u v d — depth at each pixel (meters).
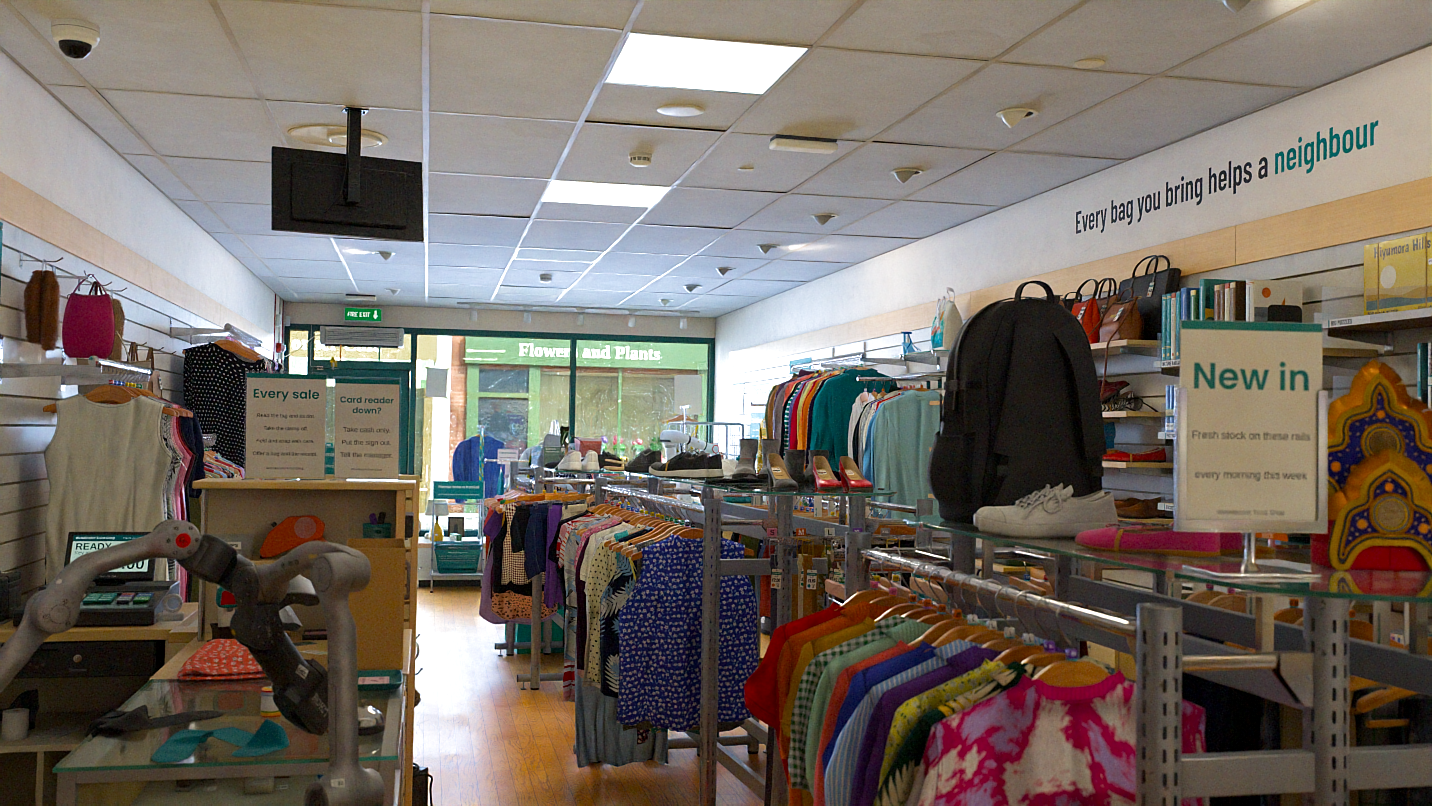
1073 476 2.808
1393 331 4.016
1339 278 4.260
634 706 4.327
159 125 5.283
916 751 1.902
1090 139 5.234
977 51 4.067
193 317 7.719
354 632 2.031
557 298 11.898
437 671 7.981
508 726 6.536
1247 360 1.825
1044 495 2.464
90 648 3.666
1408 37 3.851
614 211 7.138
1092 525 2.410
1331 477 1.908
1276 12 3.645
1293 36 3.856
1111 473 5.647
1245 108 4.722
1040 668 1.955
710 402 13.601
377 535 3.664
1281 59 4.090
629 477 7.790
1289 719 2.359
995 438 2.753
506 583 7.613
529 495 7.263
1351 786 1.716
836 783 2.114
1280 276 4.556
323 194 4.931
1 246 4.223
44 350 4.742
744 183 6.287
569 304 12.457
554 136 5.341
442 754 5.951
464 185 6.472
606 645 4.666
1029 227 6.518
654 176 6.134
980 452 2.756
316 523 3.631
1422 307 3.755
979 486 2.749
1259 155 4.717
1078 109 4.756
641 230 7.799
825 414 7.973
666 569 4.368
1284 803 2.366
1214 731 2.715
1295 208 4.513
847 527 4.369
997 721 1.862
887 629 2.426
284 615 2.437
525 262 9.379
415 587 4.063
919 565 2.450
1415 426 1.912
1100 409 2.801
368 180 5.022
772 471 4.533
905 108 4.786
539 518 7.230
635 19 3.798
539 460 8.670
